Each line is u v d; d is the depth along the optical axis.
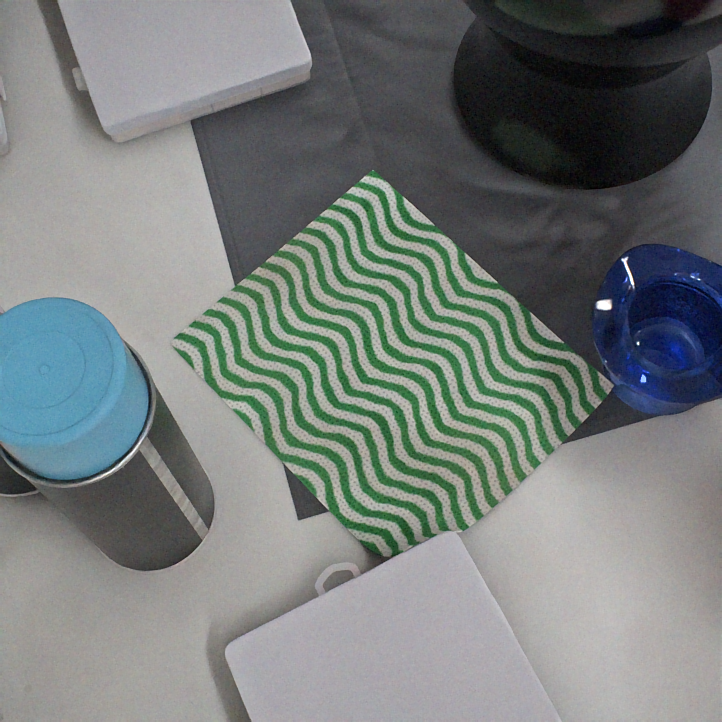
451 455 0.651
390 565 0.612
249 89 0.726
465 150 0.721
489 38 0.662
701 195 0.702
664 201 0.702
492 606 0.602
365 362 0.673
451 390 0.664
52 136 0.740
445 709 0.585
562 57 0.570
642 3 0.511
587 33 0.534
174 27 0.738
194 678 0.617
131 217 0.716
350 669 0.594
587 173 0.692
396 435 0.657
